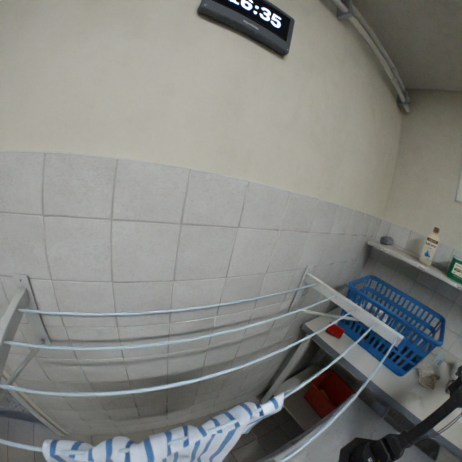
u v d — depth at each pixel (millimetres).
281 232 595
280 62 400
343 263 926
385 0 275
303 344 888
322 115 529
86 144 283
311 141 542
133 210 367
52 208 279
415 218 866
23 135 205
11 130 186
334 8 386
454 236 638
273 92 426
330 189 664
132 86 284
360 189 789
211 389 782
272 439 789
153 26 243
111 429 573
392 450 180
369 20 441
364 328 713
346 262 944
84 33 184
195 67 322
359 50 515
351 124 616
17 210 236
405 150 899
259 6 282
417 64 531
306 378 1153
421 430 158
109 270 378
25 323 287
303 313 892
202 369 674
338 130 588
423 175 808
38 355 317
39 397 329
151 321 476
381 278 1034
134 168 341
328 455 294
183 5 242
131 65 264
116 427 584
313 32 400
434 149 721
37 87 185
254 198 502
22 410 379
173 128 355
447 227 680
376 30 481
